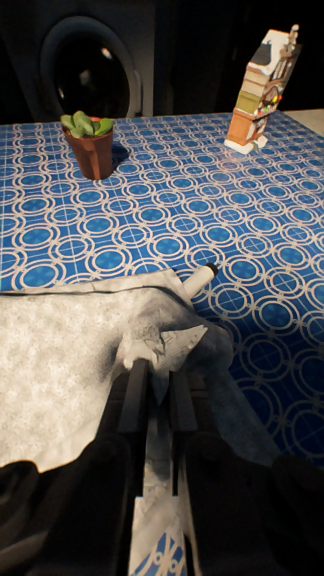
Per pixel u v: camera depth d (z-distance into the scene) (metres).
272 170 0.359
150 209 0.275
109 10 0.906
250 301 0.208
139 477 0.057
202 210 0.282
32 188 0.279
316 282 0.228
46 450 0.130
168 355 0.085
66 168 0.312
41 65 0.939
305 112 0.545
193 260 0.232
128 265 0.221
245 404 0.153
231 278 0.222
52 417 0.135
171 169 0.334
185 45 1.476
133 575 0.109
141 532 0.106
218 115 0.481
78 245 0.231
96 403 0.126
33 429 0.135
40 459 0.128
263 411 0.155
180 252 0.237
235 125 0.373
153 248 0.237
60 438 0.132
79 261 0.219
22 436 0.133
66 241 0.232
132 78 1.075
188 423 0.057
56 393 0.135
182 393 0.068
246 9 1.022
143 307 0.128
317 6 1.085
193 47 1.403
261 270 0.232
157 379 0.080
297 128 0.475
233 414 0.149
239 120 0.364
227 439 0.141
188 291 0.189
